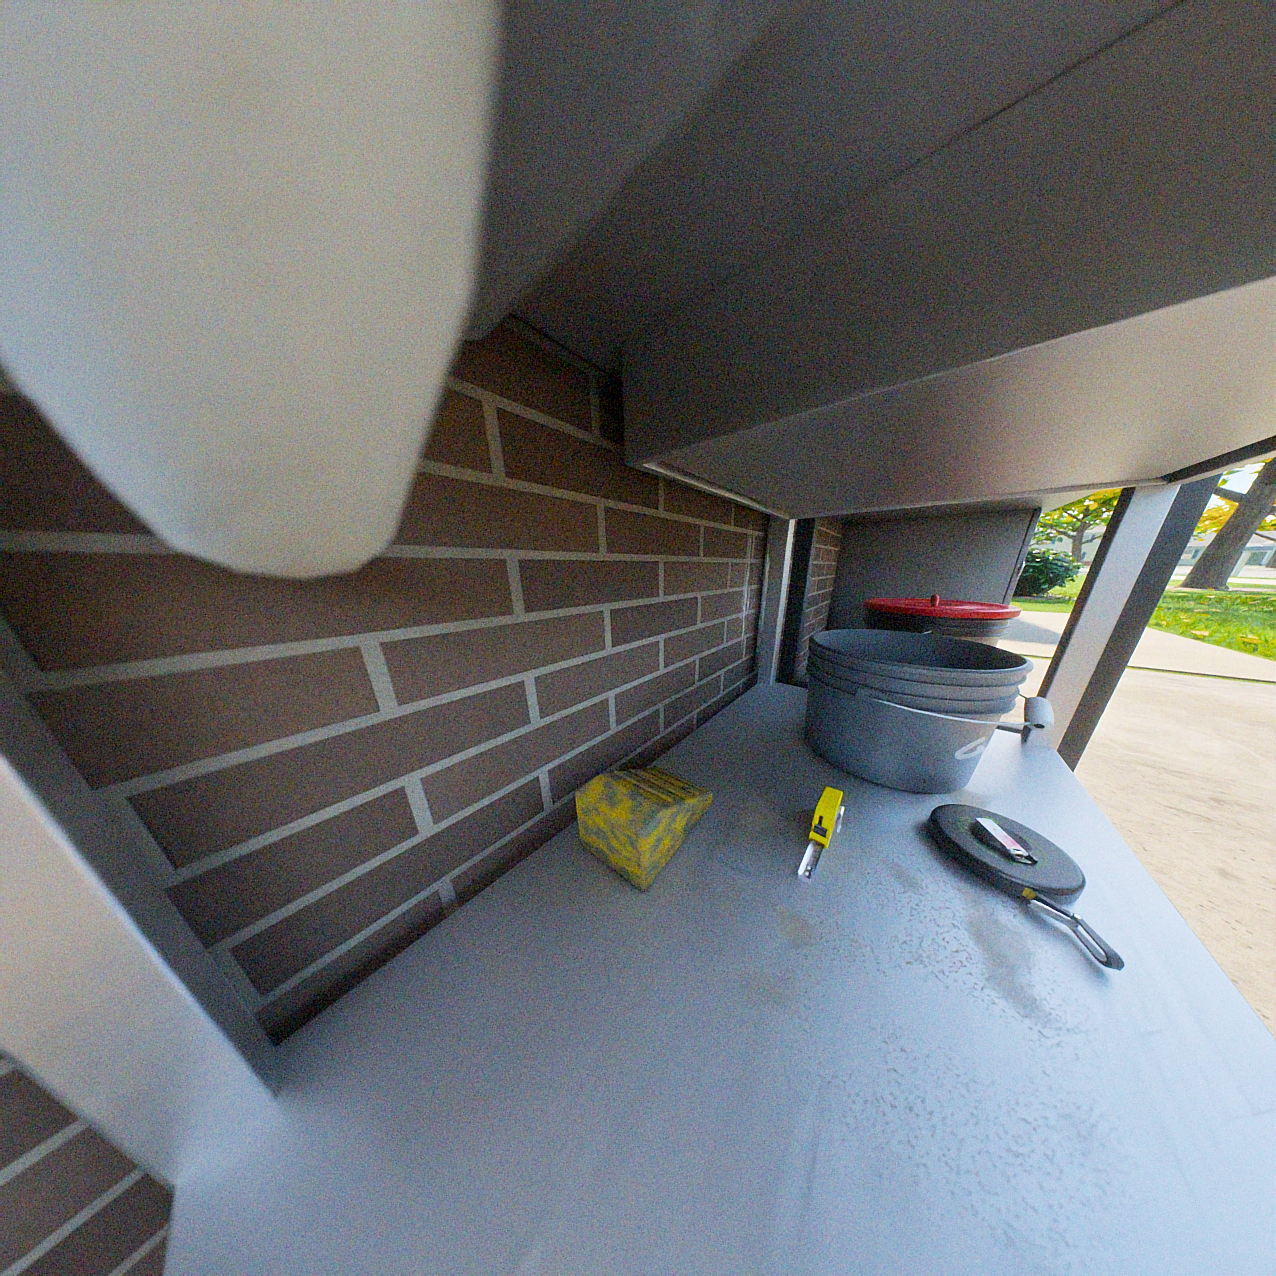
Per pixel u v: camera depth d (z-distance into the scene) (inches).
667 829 11.77
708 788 16.56
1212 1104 6.77
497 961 9.35
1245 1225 5.53
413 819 9.88
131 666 5.72
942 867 12.13
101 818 5.23
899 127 5.37
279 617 6.97
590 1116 6.69
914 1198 5.79
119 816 5.91
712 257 7.60
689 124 3.29
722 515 21.26
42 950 4.53
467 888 11.78
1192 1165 6.09
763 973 9.01
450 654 9.81
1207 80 4.20
